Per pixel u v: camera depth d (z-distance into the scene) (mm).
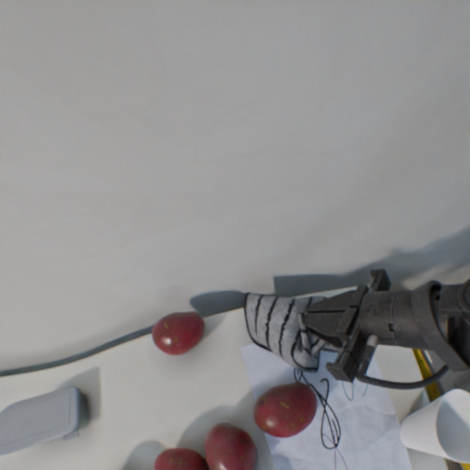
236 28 137
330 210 273
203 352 373
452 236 355
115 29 134
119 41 136
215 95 148
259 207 250
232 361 367
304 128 171
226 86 147
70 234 204
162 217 219
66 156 162
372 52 158
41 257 220
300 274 413
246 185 212
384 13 152
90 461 310
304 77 153
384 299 195
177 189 192
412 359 362
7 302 268
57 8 132
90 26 134
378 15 152
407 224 309
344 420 333
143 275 301
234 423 336
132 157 163
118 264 258
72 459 311
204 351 373
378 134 190
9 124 155
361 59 158
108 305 326
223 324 388
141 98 146
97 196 180
